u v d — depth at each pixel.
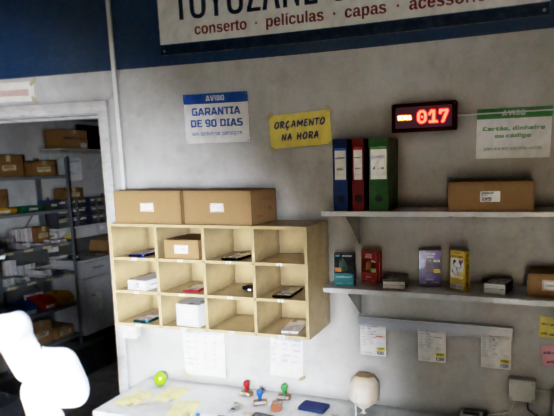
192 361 2.529
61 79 2.544
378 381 2.240
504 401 2.083
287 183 2.249
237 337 2.433
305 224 2.069
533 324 2.009
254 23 2.195
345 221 2.189
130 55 2.407
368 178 1.966
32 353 1.485
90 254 6.378
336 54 2.107
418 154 2.057
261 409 2.234
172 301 2.323
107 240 6.460
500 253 2.010
